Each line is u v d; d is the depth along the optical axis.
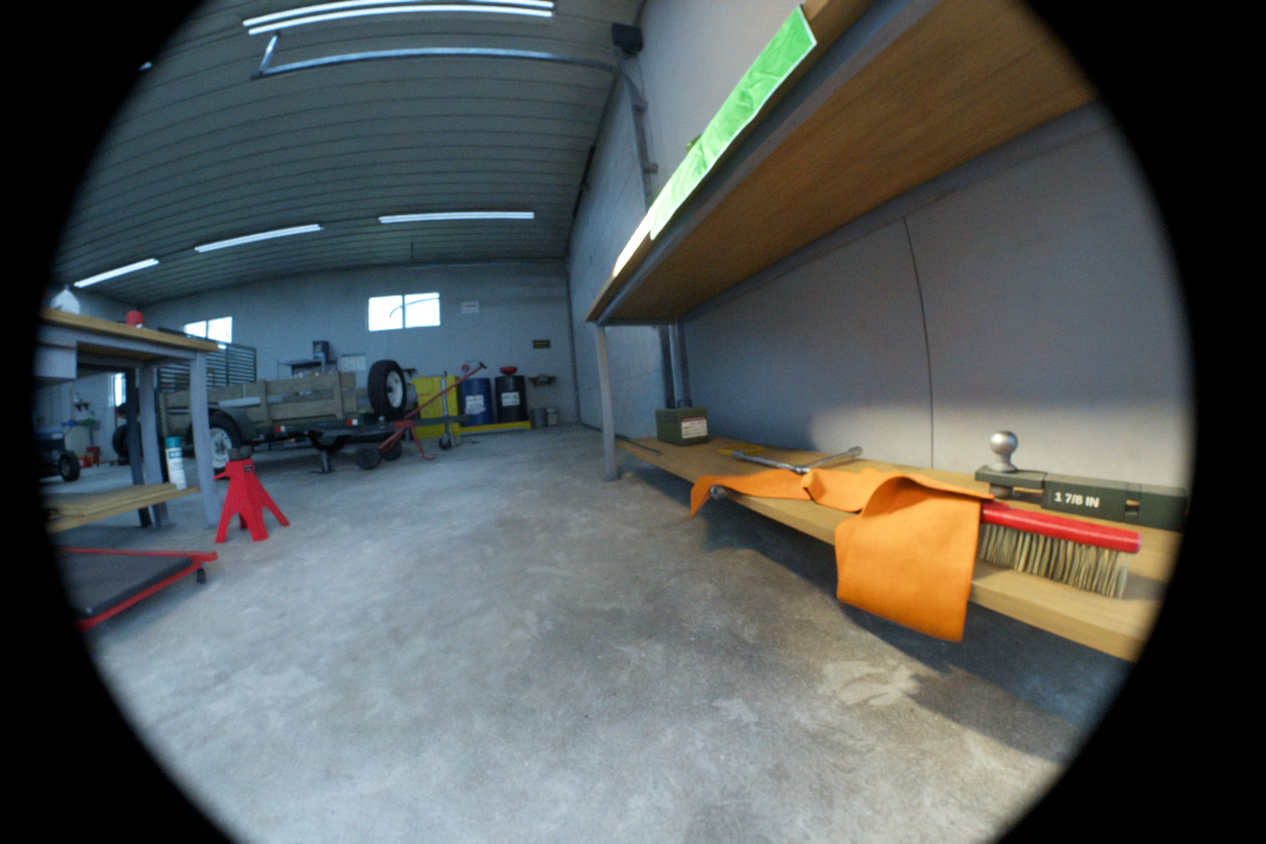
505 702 0.358
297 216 3.329
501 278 6.003
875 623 0.412
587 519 1.074
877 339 0.749
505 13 1.568
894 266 0.668
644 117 1.950
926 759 0.183
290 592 0.574
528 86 2.346
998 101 0.244
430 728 0.303
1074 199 0.270
